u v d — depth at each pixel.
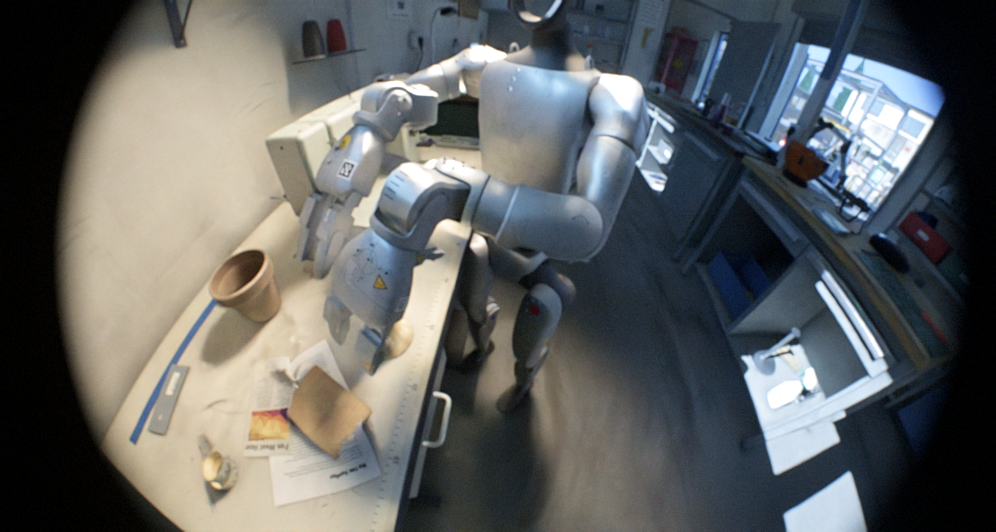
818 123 1.418
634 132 0.282
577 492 0.796
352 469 0.248
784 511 0.634
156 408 0.207
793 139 1.016
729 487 0.762
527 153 0.390
